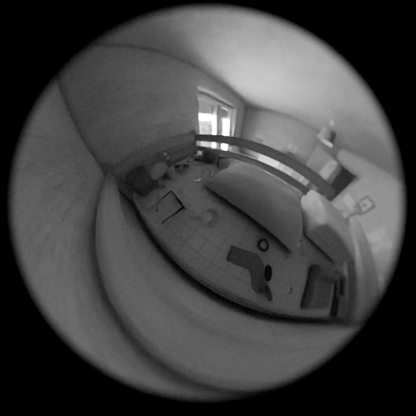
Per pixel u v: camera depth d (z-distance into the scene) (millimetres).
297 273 132
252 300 122
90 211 71
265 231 276
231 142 573
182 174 542
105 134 143
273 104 536
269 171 542
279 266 177
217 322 62
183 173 550
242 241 262
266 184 269
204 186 451
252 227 293
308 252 166
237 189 305
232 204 362
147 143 423
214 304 137
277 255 206
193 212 347
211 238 276
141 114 241
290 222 193
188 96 350
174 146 598
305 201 303
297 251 190
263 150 458
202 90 382
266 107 771
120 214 156
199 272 203
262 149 458
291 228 188
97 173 159
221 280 183
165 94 230
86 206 62
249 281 169
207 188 440
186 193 420
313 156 736
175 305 55
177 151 707
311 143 672
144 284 59
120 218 143
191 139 698
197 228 301
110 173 249
